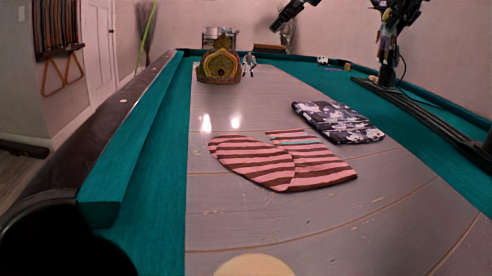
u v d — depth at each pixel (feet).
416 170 0.650
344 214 0.526
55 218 0.385
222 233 0.504
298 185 0.658
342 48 8.271
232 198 0.640
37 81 3.719
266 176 0.716
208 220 0.549
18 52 3.340
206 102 1.507
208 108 1.398
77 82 5.698
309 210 0.568
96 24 6.754
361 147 0.917
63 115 4.908
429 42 3.525
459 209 0.325
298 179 0.680
